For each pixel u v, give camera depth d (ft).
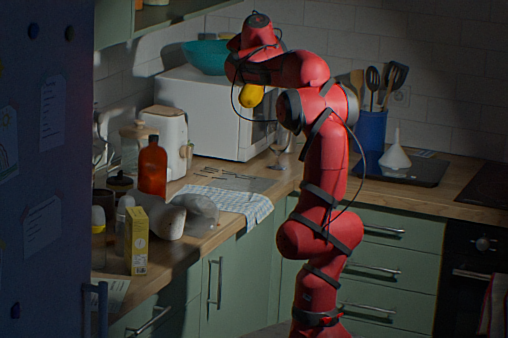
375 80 14.286
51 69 8.202
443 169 13.816
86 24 8.513
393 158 13.830
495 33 14.089
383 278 13.613
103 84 13.635
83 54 8.551
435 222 13.142
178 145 13.342
